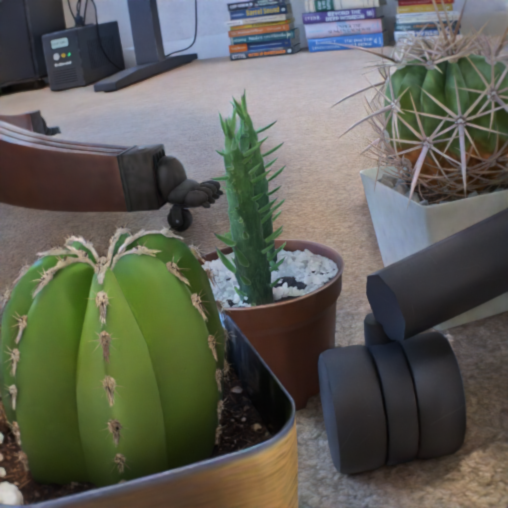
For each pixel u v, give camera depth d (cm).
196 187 60.0
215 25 243.7
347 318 42.2
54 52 213.7
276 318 30.6
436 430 26.0
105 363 15.7
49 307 16.4
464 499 25.7
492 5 216.3
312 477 28.7
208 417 18.4
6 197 63.8
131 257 17.2
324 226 58.4
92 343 16.0
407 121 36.8
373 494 27.0
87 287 17.2
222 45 244.9
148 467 17.5
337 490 27.6
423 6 200.9
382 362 27.0
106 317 15.6
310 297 30.9
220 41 244.4
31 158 61.5
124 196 60.5
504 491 25.6
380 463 27.0
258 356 20.7
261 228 30.8
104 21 253.1
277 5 211.2
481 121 35.2
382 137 36.3
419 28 202.7
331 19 208.0
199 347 17.5
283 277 33.2
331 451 28.7
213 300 20.2
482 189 38.9
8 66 239.3
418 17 201.5
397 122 38.5
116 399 16.0
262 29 214.7
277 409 19.5
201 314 17.3
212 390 18.1
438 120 35.6
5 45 236.3
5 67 239.8
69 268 16.7
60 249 17.5
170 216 61.7
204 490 16.5
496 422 30.1
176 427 18.1
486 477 26.7
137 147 61.4
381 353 27.5
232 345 23.4
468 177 37.9
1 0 229.1
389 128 39.1
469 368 34.8
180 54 250.0
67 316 16.7
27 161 61.7
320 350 33.0
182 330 17.2
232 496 16.8
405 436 26.1
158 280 17.0
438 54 35.4
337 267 34.5
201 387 17.9
